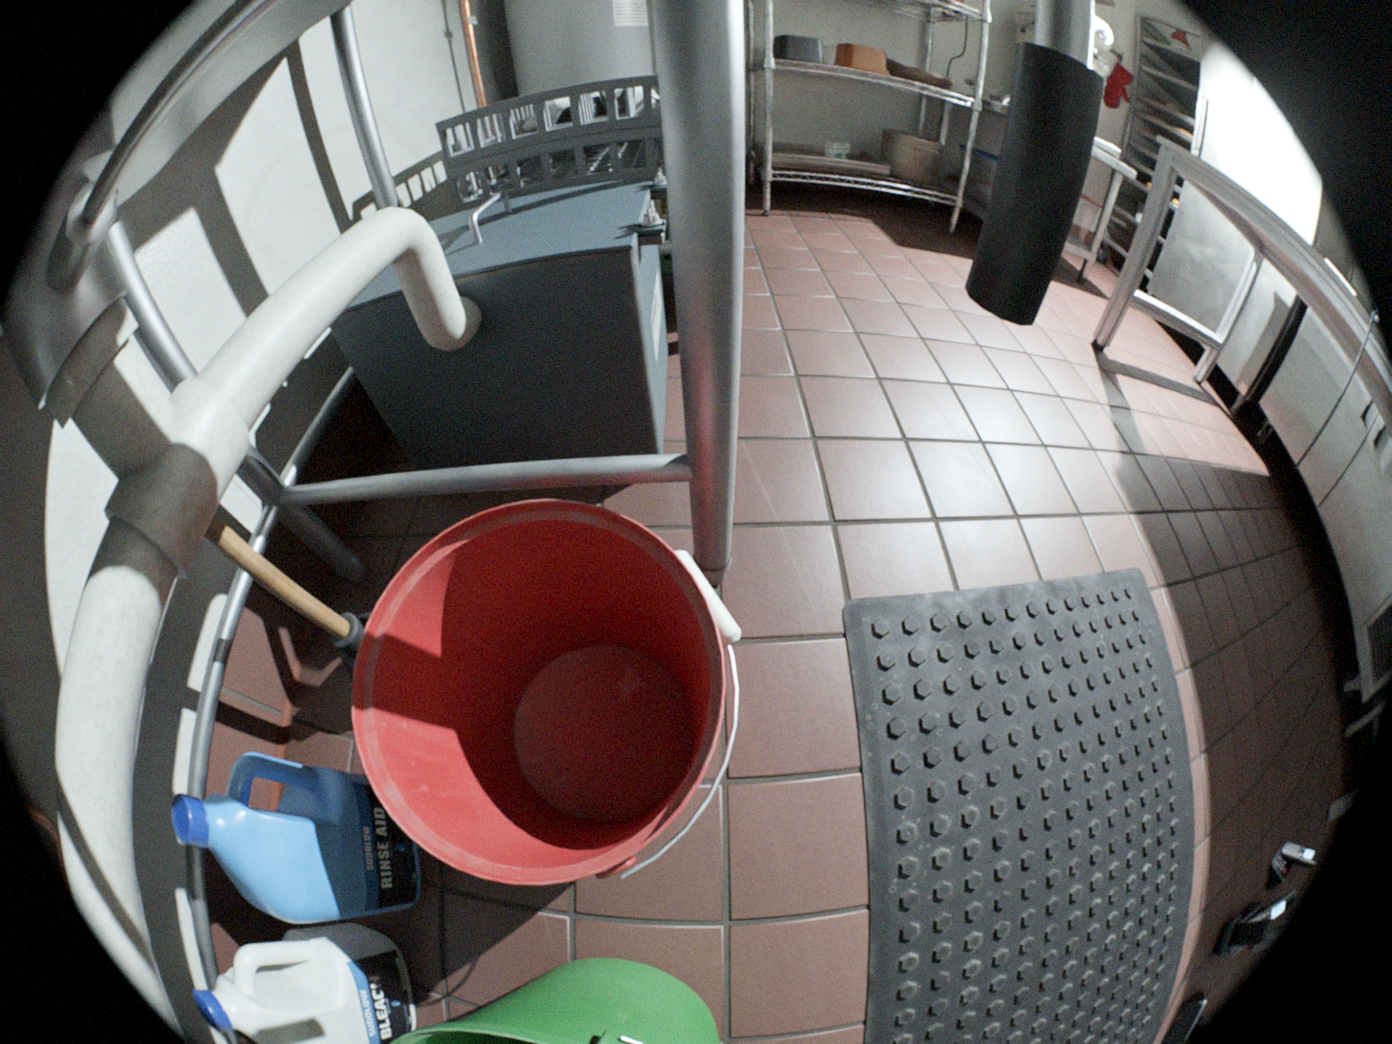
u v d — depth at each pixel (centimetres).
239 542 25.3
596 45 71.6
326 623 36.4
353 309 38.6
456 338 38.8
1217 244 53.8
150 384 8.5
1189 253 71.9
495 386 50.7
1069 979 18.2
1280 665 29.4
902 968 26.3
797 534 57.8
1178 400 77.1
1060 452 64.6
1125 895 22.6
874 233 121.8
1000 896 28.9
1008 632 47.1
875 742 42.0
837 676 47.0
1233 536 49.9
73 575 11.3
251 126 21.4
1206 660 38.0
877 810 37.8
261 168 28.0
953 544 55.5
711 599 30.0
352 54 25.9
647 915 33.4
